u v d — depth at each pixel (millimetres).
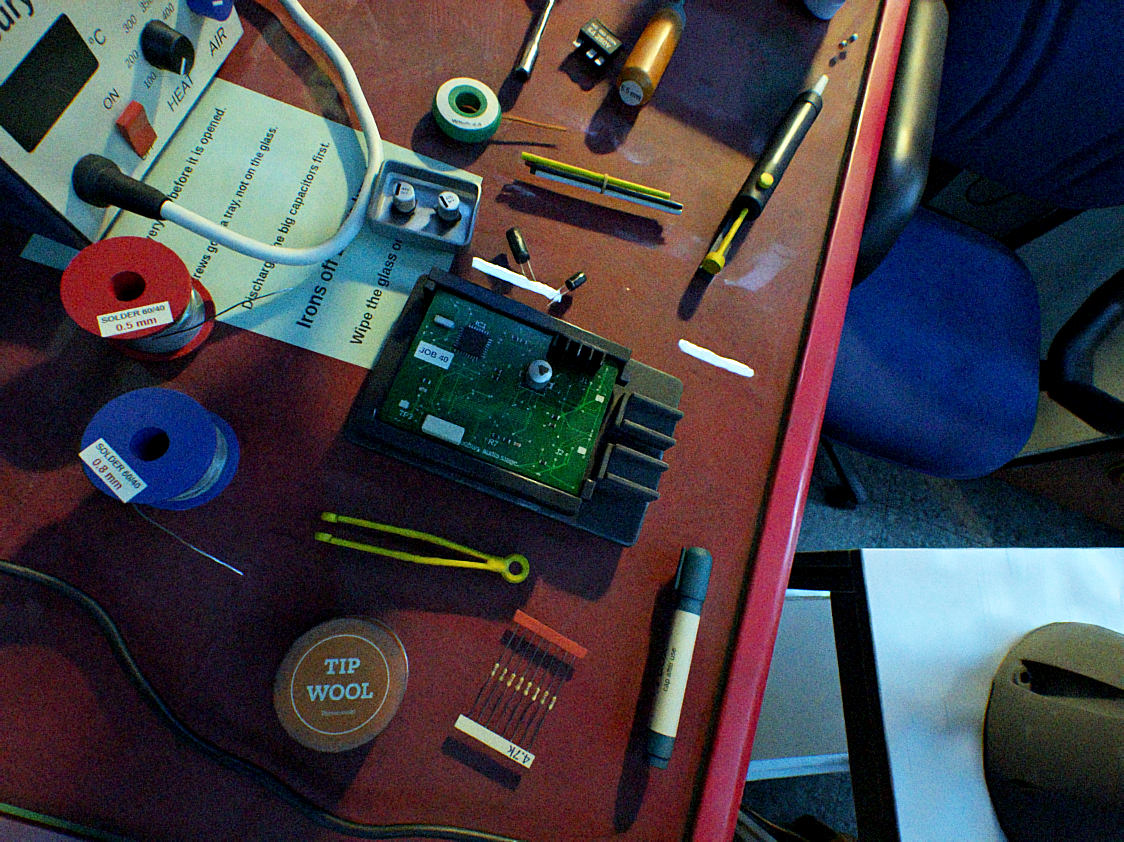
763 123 407
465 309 299
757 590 324
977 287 877
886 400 796
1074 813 418
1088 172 779
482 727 277
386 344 301
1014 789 451
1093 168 773
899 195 524
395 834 255
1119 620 534
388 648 255
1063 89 691
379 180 319
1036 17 633
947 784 461
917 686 475
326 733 242
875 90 440
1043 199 848
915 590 496
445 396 286
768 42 427
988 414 820
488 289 302
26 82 222
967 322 859
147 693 248
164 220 273
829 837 1021
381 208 328
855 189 411
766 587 326
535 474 287
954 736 472
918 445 819
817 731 874
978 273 883
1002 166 811
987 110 731
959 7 644
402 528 284
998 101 717
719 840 289
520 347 301
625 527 304
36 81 225
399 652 255
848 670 507
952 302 865
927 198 976
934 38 558
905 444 820
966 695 483
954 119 753
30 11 213
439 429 274
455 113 342
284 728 240
